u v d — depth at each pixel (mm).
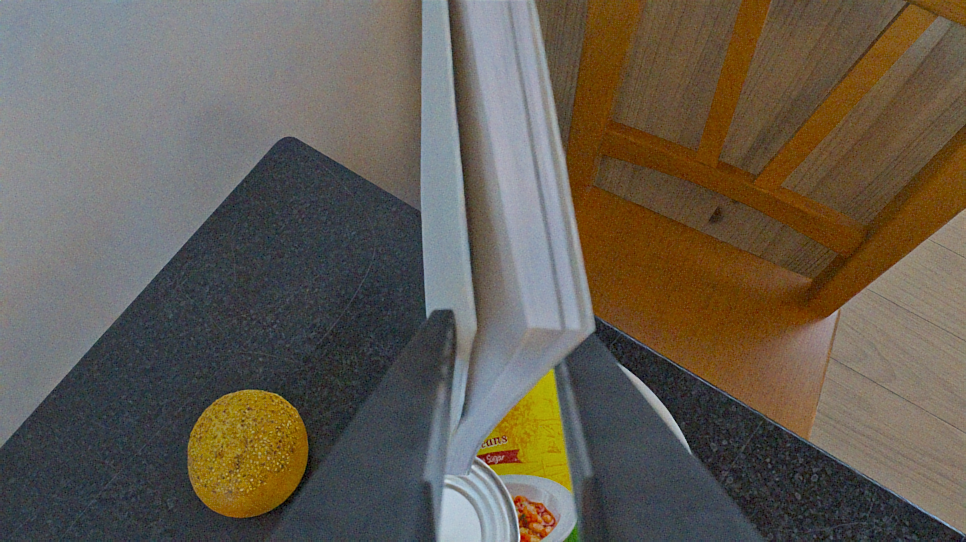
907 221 634
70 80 491
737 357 768
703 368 763
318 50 725
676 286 800
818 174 847
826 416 1196
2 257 518
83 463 438
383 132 950
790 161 664
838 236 697
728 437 444
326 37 726
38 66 464
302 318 475
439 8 130
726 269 808
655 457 88
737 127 861
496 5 122
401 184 1096
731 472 436
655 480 83
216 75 614
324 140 828
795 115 792
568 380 111
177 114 598
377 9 781
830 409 1200
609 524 76
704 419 449
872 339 1249
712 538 73
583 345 123
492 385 136
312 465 438
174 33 549
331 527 77
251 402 422
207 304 479
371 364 463
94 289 620
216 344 468
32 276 552
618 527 75
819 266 996
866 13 643
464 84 134
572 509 349
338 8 718
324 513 79
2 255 517
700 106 868
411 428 97
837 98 592
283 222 504
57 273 573
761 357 768
